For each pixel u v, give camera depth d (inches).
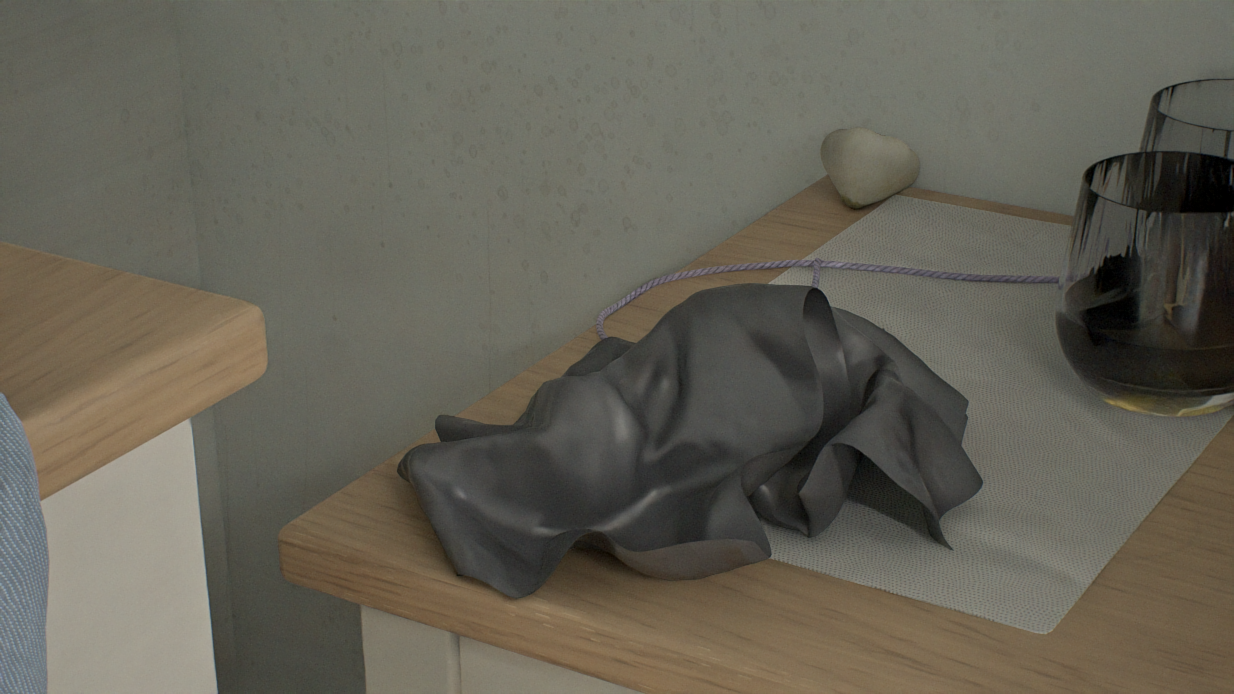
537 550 32.90
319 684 62.77
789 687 29.92
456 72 52.94
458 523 32.52
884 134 47.64
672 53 49.67
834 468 31.98
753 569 32.60
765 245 44.10
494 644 32.43
